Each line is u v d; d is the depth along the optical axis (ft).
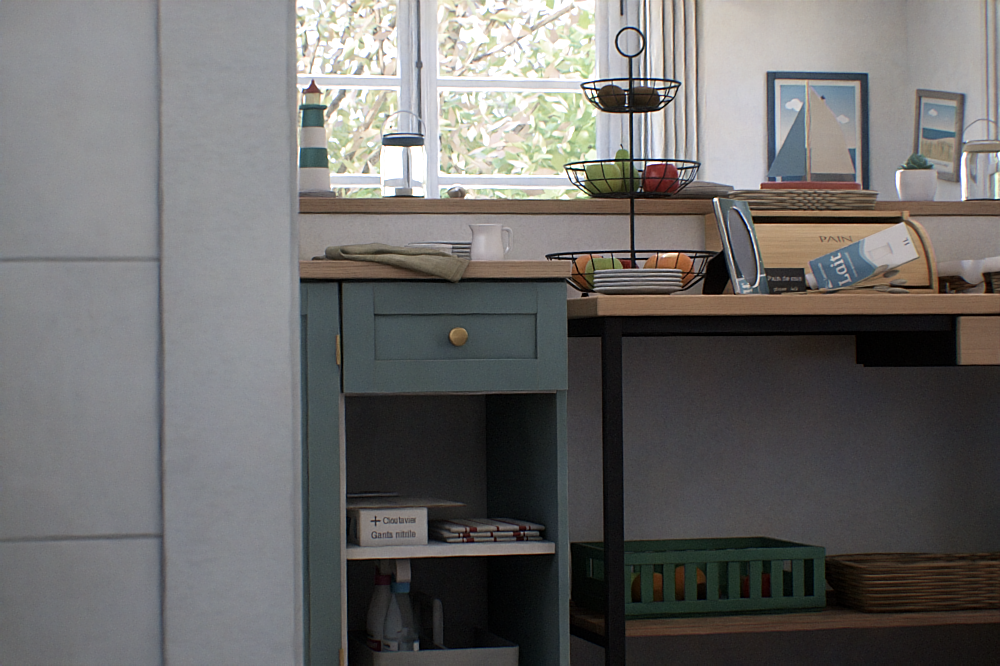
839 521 16.178
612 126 29.238
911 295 14.181
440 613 14.011
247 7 5.750
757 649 16.031
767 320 14.059
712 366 15.991
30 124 5.668
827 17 29.936
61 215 5.681
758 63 29.720
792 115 29.772
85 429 5.686
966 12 28.447
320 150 15.493
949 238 16.392
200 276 5.714
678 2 28.959
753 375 16.056
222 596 5.714
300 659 5.790
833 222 16.080
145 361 5.720
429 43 28.790
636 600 14.535
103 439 5.695
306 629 13.359
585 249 15.805
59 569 5.666
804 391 16.136
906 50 30.170
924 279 15.313
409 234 15.538
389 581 14.491
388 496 14.840
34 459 5.657
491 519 14.600
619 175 15.084
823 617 14.262
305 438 13.375
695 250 14.771
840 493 16.183
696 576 14.364
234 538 5.722
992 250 16.463
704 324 13.970
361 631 14.816
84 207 5.693
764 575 14.684
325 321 13.388
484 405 15.498
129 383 5.711
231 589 5.719
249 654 5.726
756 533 16.042
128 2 5.725
